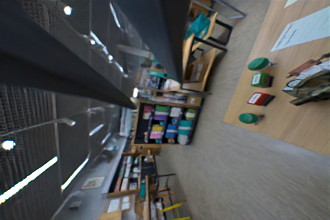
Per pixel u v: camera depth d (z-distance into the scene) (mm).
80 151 3753
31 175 2053
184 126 1939
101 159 5334
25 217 2055
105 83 56
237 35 1420
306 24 249
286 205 746
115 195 3521
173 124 1952
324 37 221
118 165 5041
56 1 1147
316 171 647
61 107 2561
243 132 1131
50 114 2262
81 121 3525
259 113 319
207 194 1500
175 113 1857
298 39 259
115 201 3387
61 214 2875
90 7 2984
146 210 1769
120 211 2950
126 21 5860
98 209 3111
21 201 1941
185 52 1470
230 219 1121
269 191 847
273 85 295
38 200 2283
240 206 1043
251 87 355
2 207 1641
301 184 695
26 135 1827
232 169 1188
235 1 1558
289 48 274
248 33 1261
